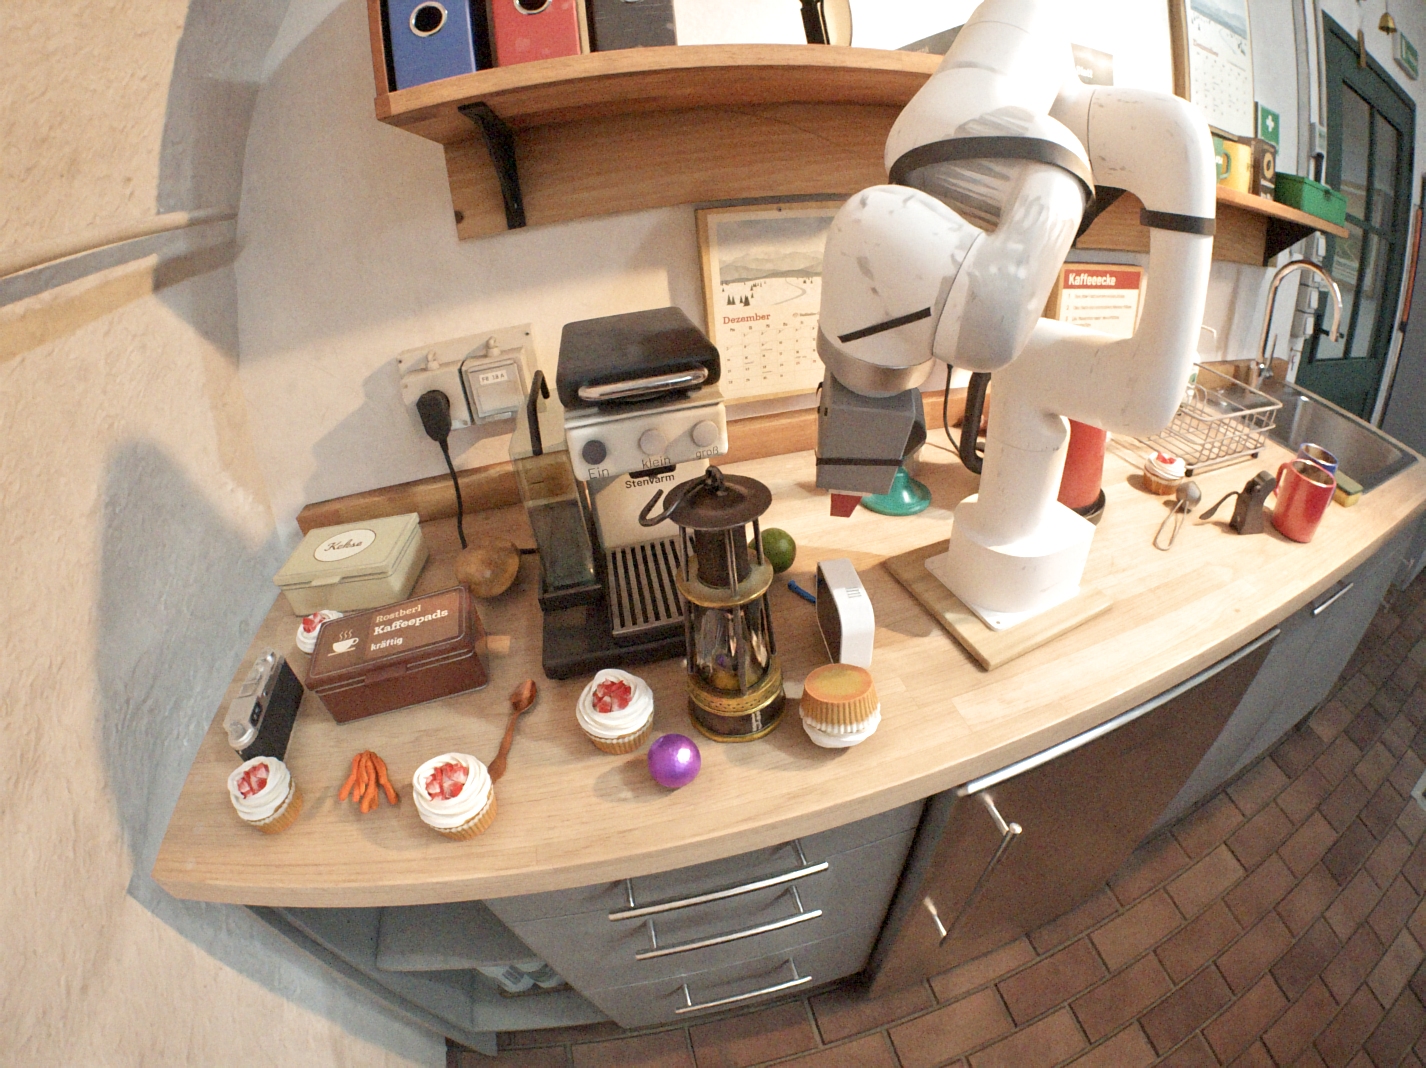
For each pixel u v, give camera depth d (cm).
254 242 60.7
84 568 36.6
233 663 65.2
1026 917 84.4
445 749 47.5
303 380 72.4
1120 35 69.0
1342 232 73.6
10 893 16.7
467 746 47.8
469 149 61.5
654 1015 76.5
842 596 49.9
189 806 39.1
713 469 38.1
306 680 46.3
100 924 26.2
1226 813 106.0
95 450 38.5
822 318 33.0
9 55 11.6
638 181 68.8
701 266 77.3
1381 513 60.8
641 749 47.1
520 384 73.0
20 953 15.0
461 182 63.4
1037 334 43.9
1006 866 62.0
